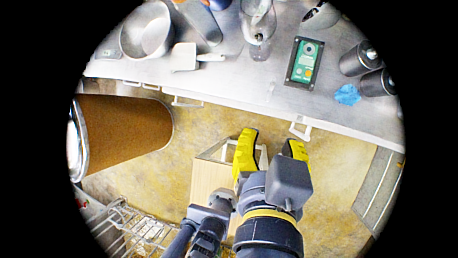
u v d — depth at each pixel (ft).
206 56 1.418
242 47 1.454
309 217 4.826
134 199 6.072
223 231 1.786
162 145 4.879
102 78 5.181
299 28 1.342
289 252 0.254
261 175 0.367
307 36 1.346
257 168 0.437
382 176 3.512
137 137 3.489
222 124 4.704
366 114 1.389
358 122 1.421
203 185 2.484
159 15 1.493
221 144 3.691
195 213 1.898
